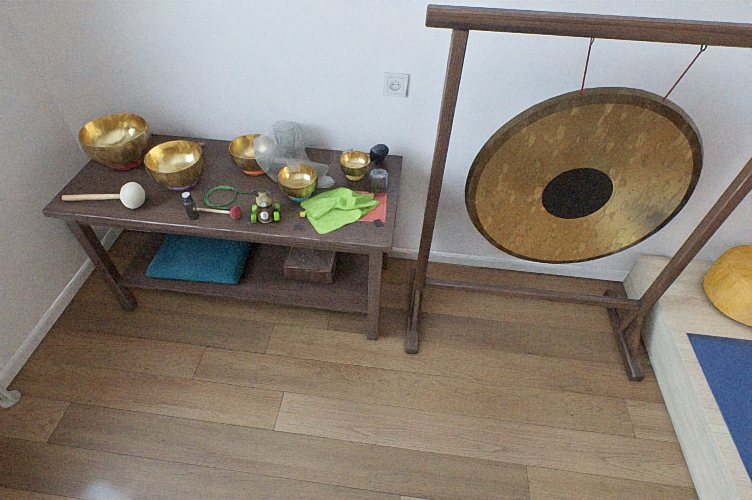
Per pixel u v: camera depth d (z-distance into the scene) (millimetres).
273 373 1753
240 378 1736
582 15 1028
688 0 1260
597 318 1961
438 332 1897
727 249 1903
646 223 1444
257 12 1436
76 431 1585
